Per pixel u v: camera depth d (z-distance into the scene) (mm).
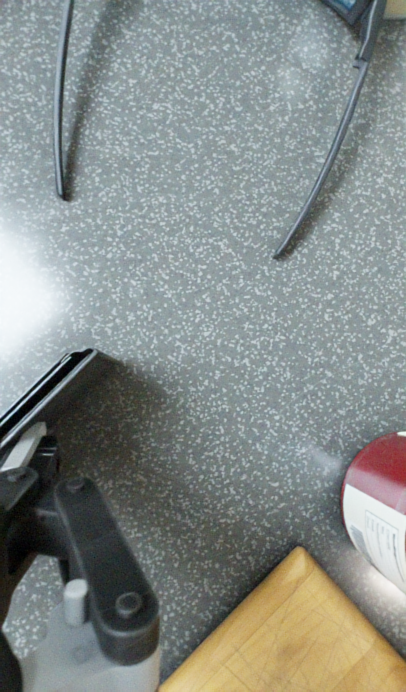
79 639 98
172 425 253
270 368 259
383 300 268
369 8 241
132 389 252
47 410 176
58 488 137
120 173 260
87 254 255
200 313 258
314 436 259
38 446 172
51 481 163
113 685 93
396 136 276
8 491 135
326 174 251
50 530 136
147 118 264
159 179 262
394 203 273
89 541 115
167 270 258
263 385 258
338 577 254
